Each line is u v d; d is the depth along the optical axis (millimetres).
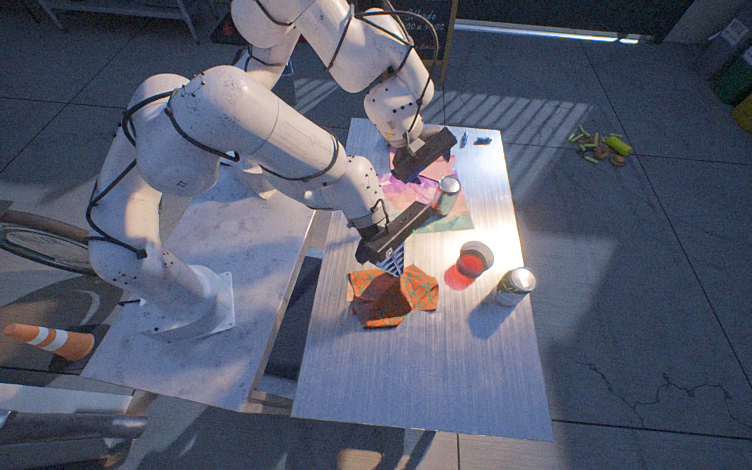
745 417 1356
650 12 2868
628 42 3070
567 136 2287
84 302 1495
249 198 798
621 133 2332
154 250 443
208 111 289
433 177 894
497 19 3004
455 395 604
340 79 485
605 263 1733
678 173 2133
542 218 1880
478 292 719
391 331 663
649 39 3110
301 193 468
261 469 1189
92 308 1482
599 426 1314
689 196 2026
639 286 1668
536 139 2255
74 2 2538
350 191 471
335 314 677
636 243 1813
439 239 790
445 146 549
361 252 534
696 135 2357
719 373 1449
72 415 970
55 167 1926
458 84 2573
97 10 2531
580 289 1643
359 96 2431
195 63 2569
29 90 2299
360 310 676
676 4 2786
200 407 1288
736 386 1422
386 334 659
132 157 426
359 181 467
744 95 2503
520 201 1942
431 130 614
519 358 645
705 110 2530
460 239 793
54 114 2175
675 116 2471
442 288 720
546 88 2597
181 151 309
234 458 1204
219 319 613
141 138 317
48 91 2302
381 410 585
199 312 566
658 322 1566
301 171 385
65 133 2083
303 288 1318
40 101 2240
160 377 574
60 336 1254
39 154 1976
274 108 327
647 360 1466
